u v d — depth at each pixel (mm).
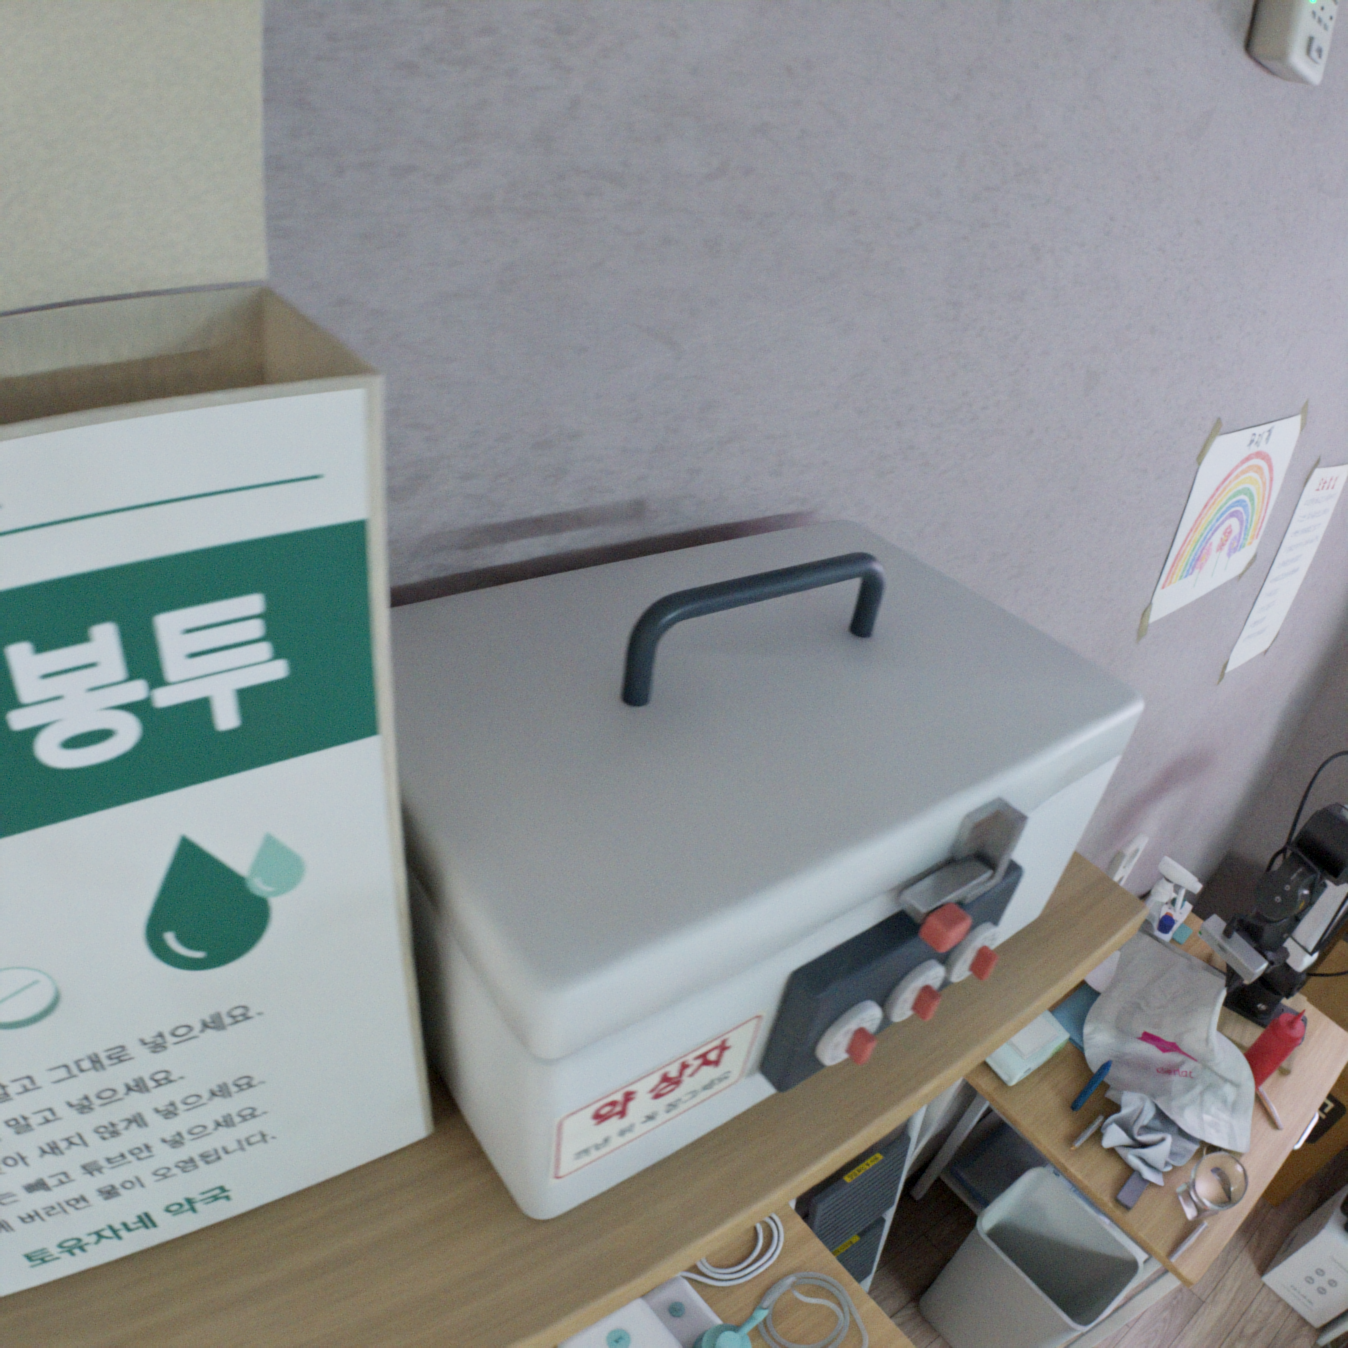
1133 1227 984
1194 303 575
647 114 287
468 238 276
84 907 154
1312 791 1817
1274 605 1110
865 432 439
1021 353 482
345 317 267
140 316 183
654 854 223
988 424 497
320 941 196
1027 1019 347
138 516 128
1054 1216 1380
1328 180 623
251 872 175
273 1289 215
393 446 300
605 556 383
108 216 171
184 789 156
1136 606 778
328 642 160
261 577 146
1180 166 484
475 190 269
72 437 115
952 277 418
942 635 339
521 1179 236
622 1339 753
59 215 164
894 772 263
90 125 160
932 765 269
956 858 276
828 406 414
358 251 258
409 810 228
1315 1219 1525
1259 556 959
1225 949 939
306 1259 225
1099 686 322
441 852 215
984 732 287
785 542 393
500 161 268
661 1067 230
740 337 363
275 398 132
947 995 344
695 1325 814
